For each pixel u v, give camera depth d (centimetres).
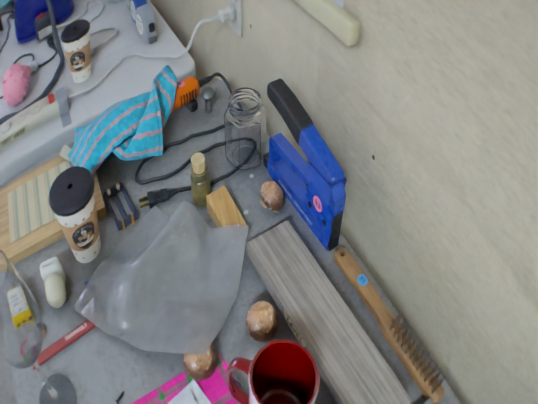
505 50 41.3
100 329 62.8
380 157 68.8
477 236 54.0
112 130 78.7
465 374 62.6
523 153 43.2
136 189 79.8
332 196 66.4
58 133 89.7
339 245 73.5
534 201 43.2
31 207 73.9
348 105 72.3
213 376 59.4
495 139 46.9
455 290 60.7
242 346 62.5
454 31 47.7
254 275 69.6
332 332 60.0
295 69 83.6
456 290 60.5
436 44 51.2
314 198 71.0
